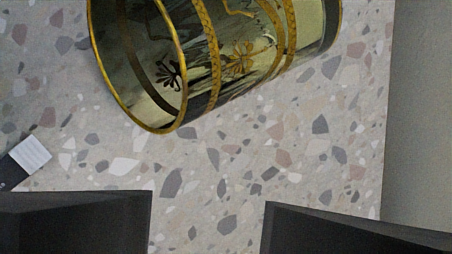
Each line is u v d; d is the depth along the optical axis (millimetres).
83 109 314
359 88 378
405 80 400
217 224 370
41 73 300
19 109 302
